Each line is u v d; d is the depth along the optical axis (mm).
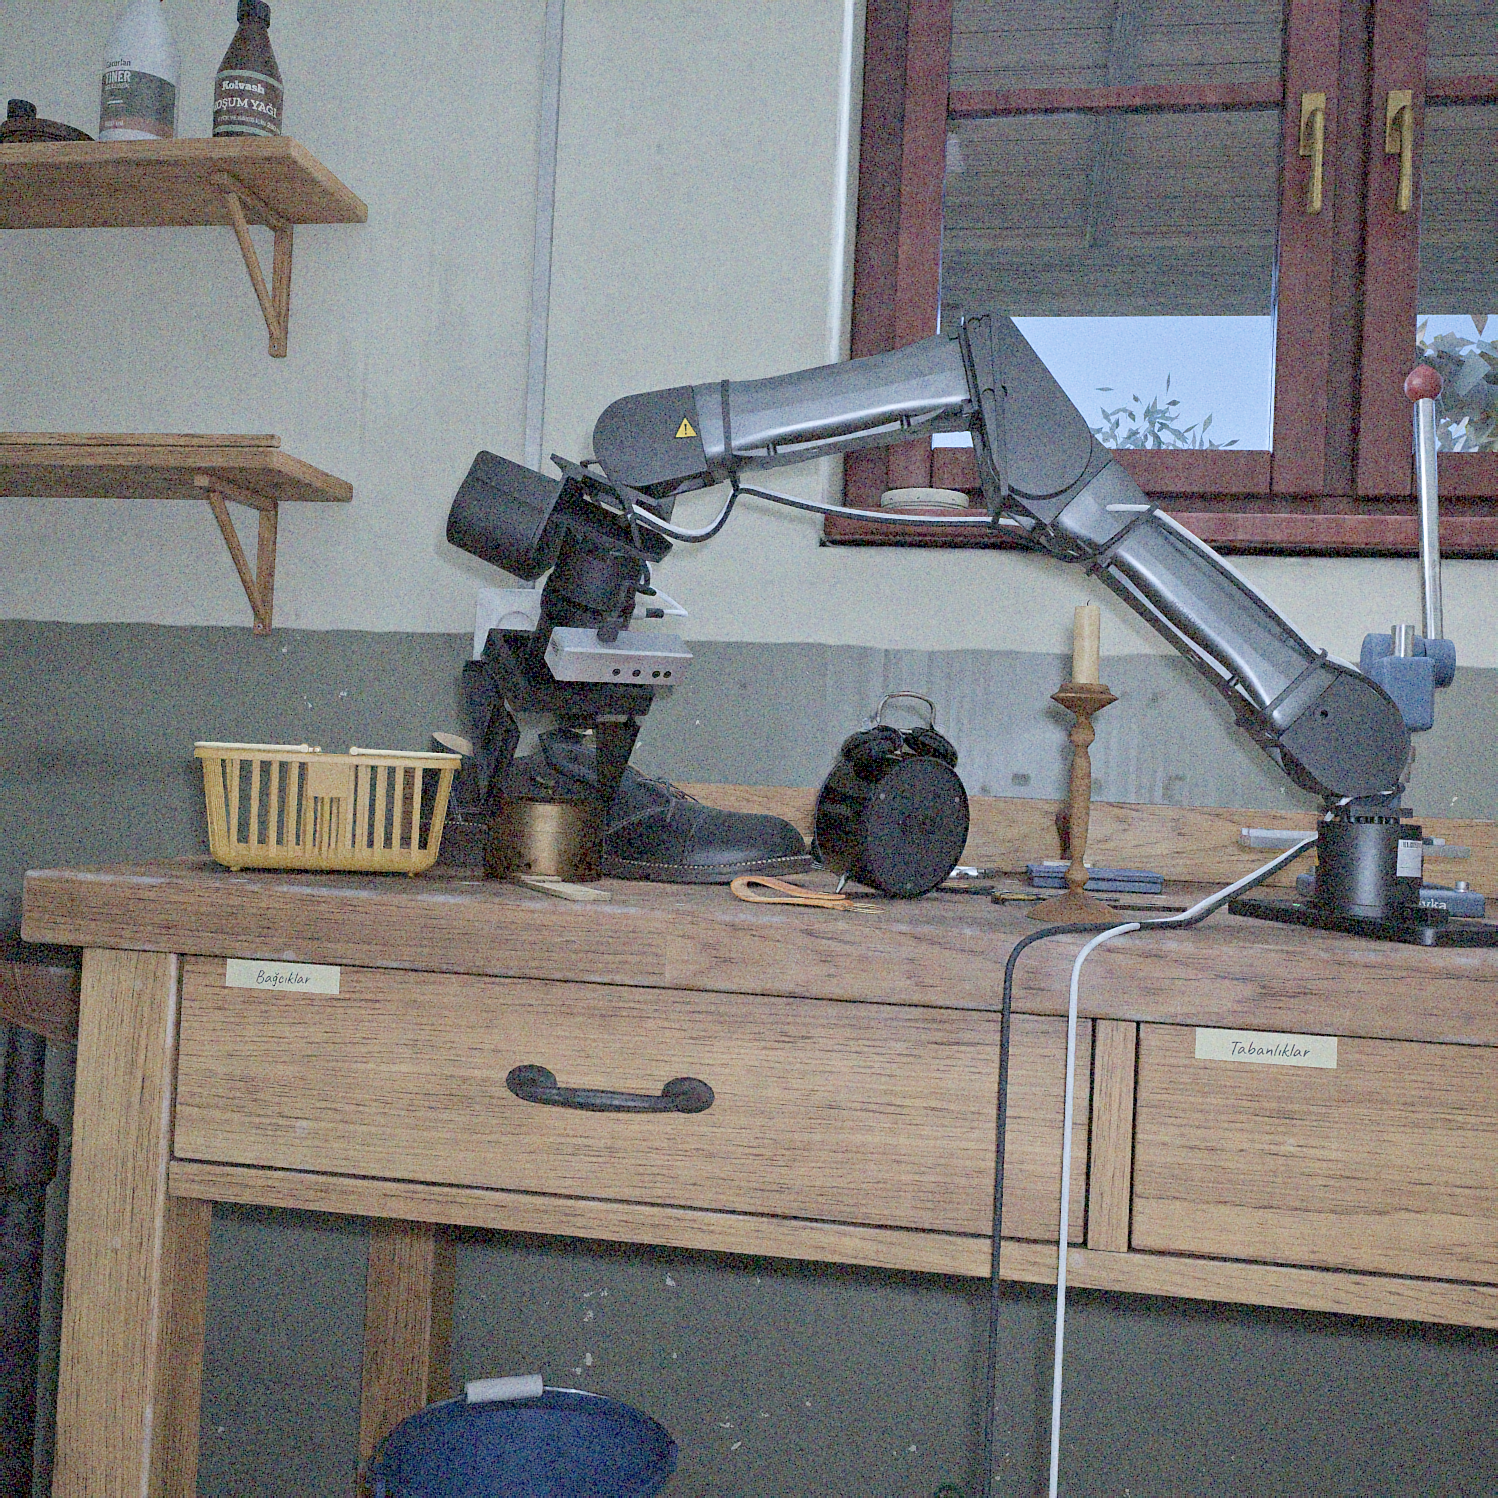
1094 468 924
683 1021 882
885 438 962
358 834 972
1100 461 924
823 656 1451
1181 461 1513
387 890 880
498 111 1525
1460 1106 810
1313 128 1464
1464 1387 1337
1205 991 795
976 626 1428
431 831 1093
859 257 1598
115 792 1570
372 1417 1396
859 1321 1425
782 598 1460
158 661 1566
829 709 1449
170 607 1566
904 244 1567
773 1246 869
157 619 1568
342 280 1548
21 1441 1283
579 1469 1242
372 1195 911
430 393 1528
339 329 1546
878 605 1444
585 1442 1244
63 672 1584
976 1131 852
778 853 1063
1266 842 1118
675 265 1490
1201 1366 1374
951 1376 1410
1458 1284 809
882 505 1495
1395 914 913
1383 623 1368
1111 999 803
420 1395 1389
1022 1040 849
